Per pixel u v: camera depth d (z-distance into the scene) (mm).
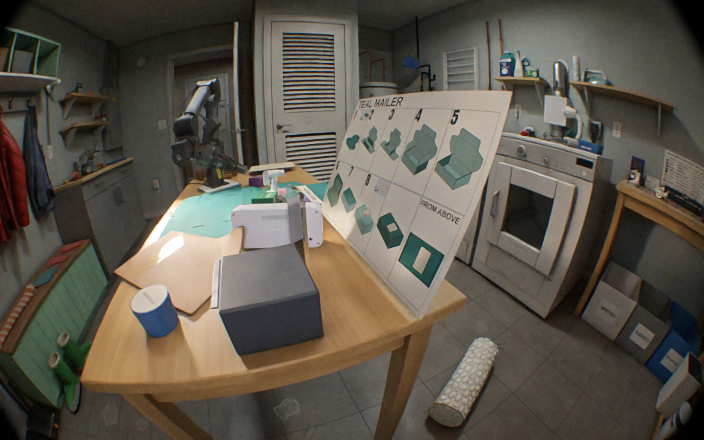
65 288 759
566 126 1273
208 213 675
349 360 338
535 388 734
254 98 2198
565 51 1092
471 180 266
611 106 909
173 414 257
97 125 1453
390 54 3190
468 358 854
